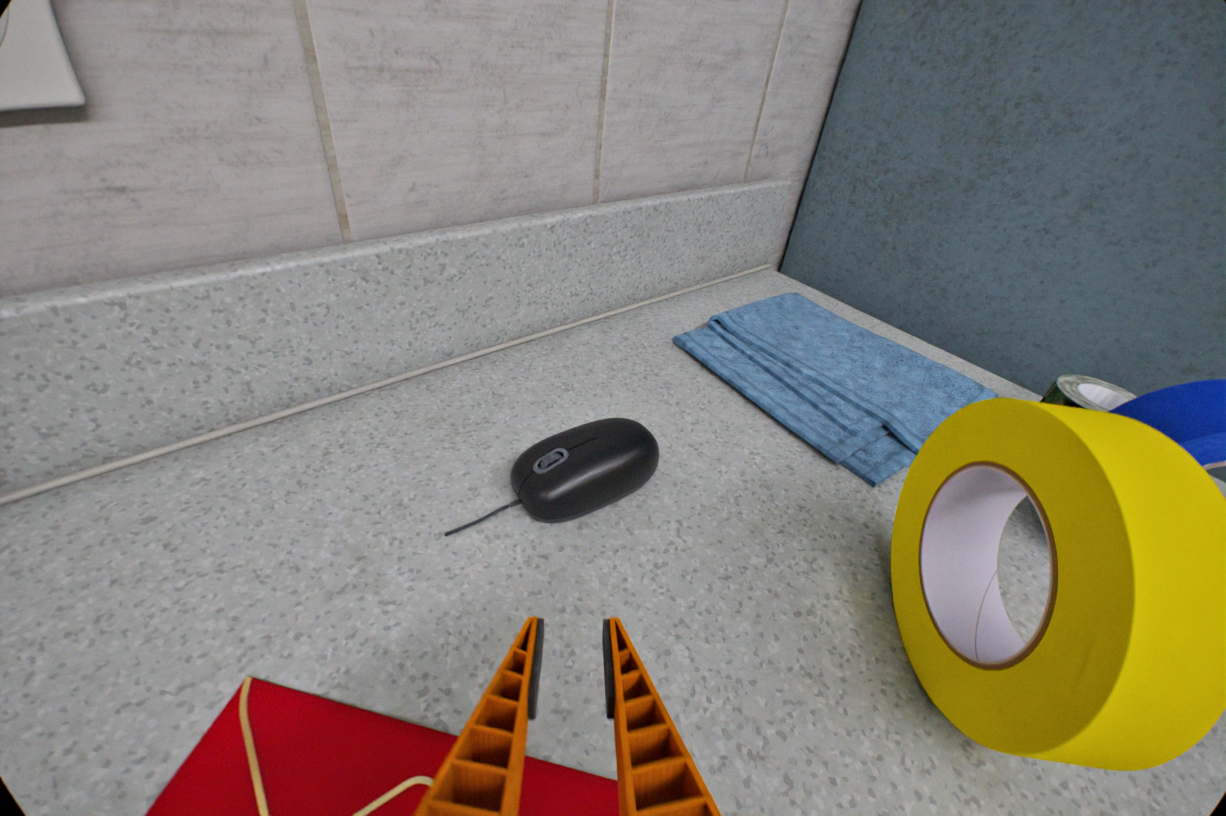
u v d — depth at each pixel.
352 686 0.216
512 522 0.293
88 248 0.258
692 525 0.304
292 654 0.224
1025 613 0.278
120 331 0.264
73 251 0.255
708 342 0.456
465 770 0.106
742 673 0.237
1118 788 0.214
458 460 0.326
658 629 0.251
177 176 0.266
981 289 0.520
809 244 0.647
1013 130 0.462
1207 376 0.418
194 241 0.284
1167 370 0.435
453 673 0.225
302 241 0.318
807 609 0.267
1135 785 0.215
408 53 0.302
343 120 0.299
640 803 0.108
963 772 0.213
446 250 0.357
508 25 0.329
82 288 0.254
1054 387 0.379
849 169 0.581
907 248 0.561
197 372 0.297
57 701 0.200
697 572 0.279
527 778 0.196
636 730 0.117
